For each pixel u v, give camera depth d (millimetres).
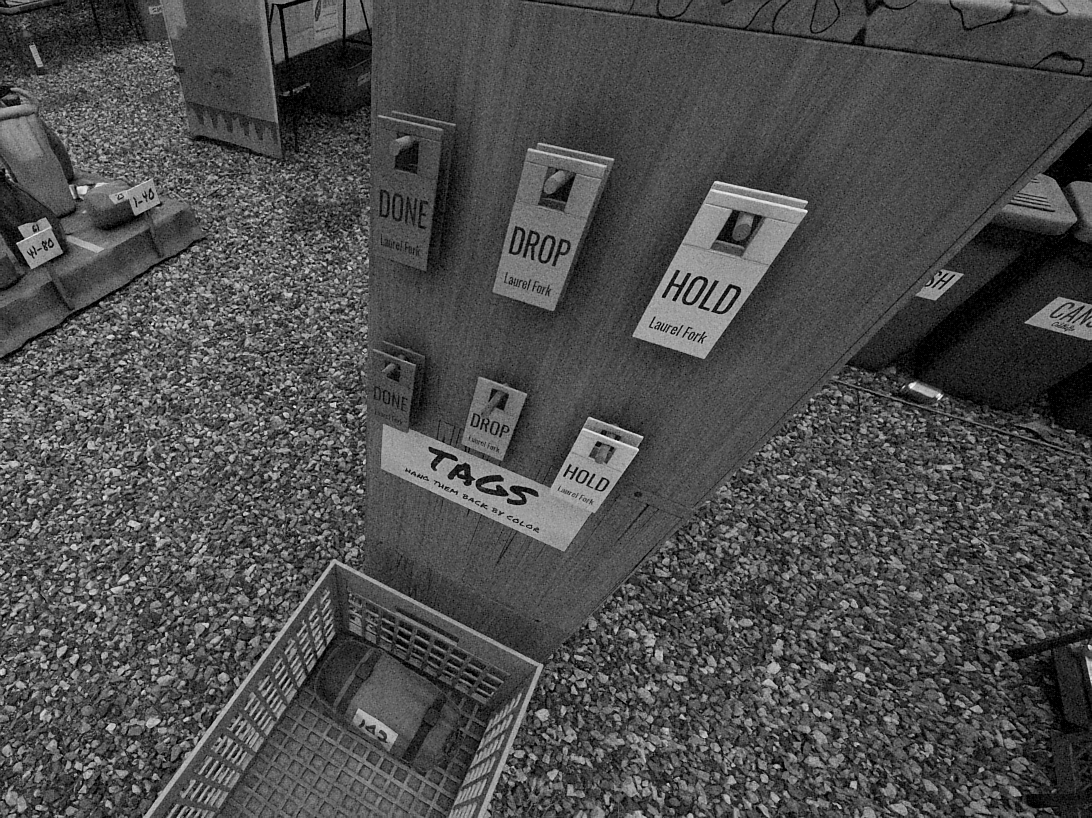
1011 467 1781
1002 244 1617
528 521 635
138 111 3724
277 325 2200
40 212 2068
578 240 335
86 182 2643
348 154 3327
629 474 501
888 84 247
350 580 824
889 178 270
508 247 362
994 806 1166
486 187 376
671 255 347
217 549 1532
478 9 305
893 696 1308
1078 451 1831
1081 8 215
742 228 273
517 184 364
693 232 300
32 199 2043
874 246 292
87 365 2030
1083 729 1224
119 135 3451
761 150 287
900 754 1223
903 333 1932
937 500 1694
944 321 2053
